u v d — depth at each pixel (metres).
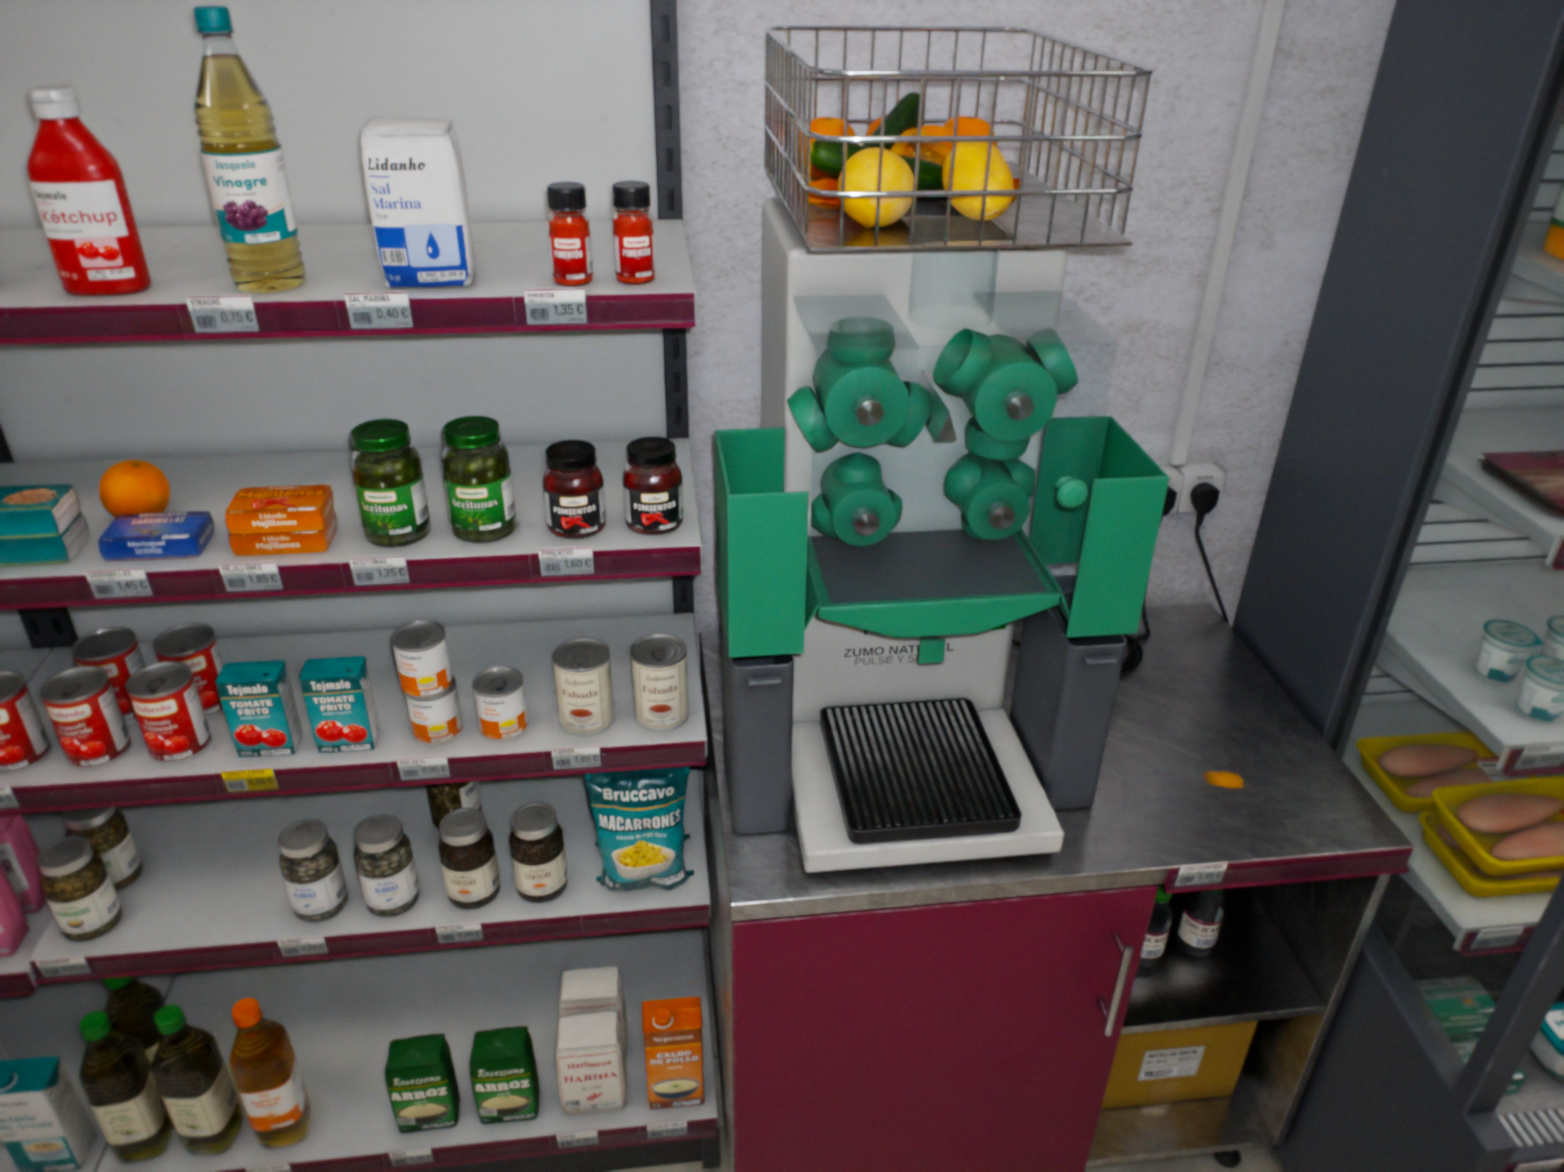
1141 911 1.485
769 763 1.426
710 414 1.709
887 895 1.409
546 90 1.397
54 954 1.586
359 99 1.376
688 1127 1.826
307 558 1.330
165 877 1.712
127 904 1.666
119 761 1.469
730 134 1.509
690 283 1.240
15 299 1.153
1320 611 1.692
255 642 1.705
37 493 1.304
